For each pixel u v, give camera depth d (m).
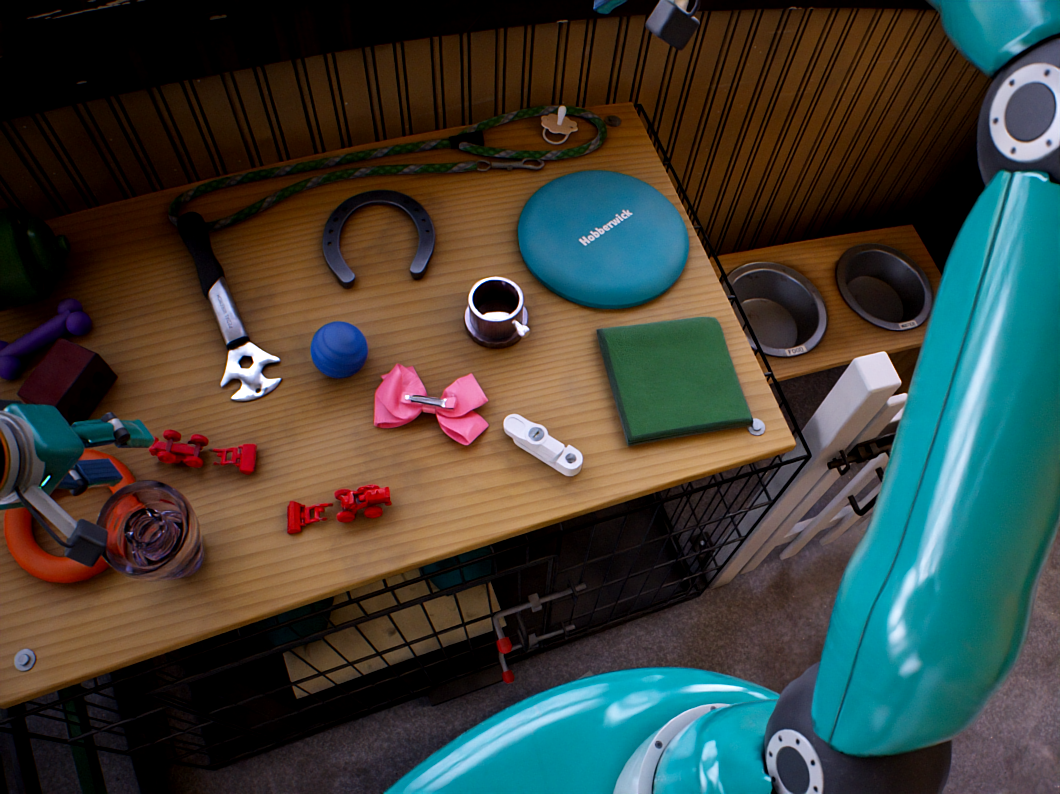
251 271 0.816
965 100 1.399
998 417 0.323
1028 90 0.281
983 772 1.598
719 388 0.918
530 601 1.019
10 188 0.752
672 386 0.903
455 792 0.550
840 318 1.464
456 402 0.817
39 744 1.138
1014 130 0.289
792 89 1.211
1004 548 0.347
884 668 0.377
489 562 1.344
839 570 1.644
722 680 0.633
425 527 0.790
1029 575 0.361
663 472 0.879
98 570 0.670
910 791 0.418
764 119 1.259
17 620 0.647
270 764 1.246
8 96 0.645
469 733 0.579
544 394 0.869
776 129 1.294
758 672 1.533
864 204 1.634
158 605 0.693
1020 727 1.652
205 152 0.852
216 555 0.722
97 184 0.810
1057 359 0.309
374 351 0.829
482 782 0.557
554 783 0.569
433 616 1.306
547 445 0.825
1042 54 0.278
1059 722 1.682
